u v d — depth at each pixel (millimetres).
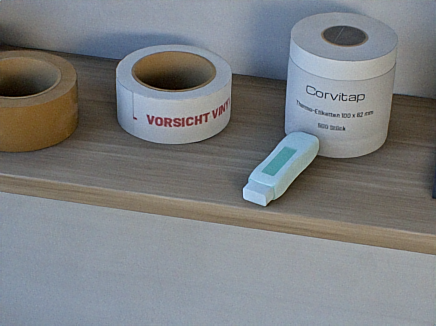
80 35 1269
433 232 1022
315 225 1039
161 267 1422
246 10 1212
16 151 1108
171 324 1468
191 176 1084
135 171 1088
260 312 1428
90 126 1151
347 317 1404
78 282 1462
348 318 1405
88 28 1262
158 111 1109
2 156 1103
